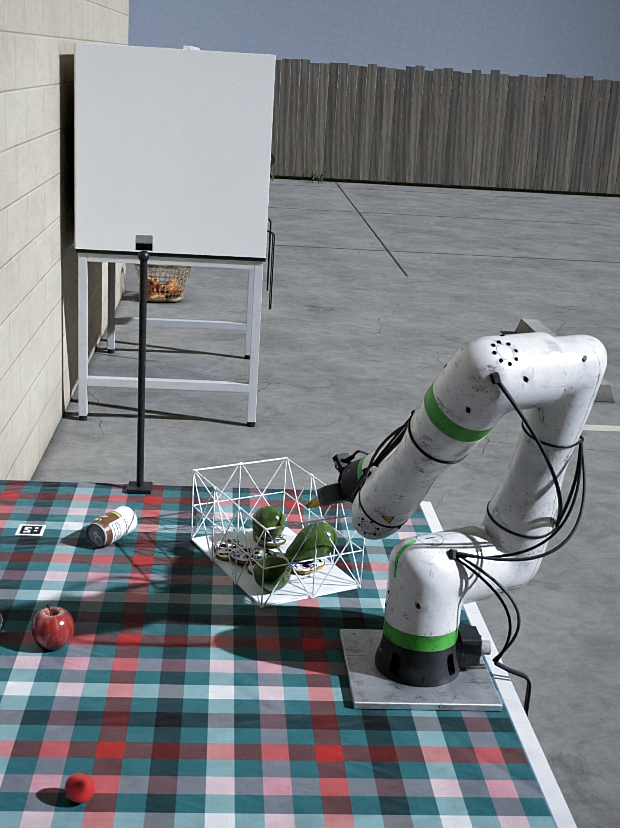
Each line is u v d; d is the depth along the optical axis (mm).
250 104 5197
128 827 1589
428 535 1981
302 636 2147
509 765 1786
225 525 2633
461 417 1780
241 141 5245
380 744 1820
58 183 5233
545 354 1769
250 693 1943
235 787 1691
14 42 4088
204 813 1628
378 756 1788
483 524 2038
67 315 5694
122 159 5239
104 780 1688
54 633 2007
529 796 1712
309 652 2090
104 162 5238
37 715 1841
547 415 1871
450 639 1975
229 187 5306
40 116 4686
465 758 1797
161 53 5107
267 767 1743
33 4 4428
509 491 1967
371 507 2036
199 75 5145
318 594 2311
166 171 5267
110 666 2001
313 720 1875
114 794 1658
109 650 2054
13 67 4088
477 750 1820
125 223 5329
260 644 2108
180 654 2055
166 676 1980
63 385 5654
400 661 1976
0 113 3897
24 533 2522
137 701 1898
